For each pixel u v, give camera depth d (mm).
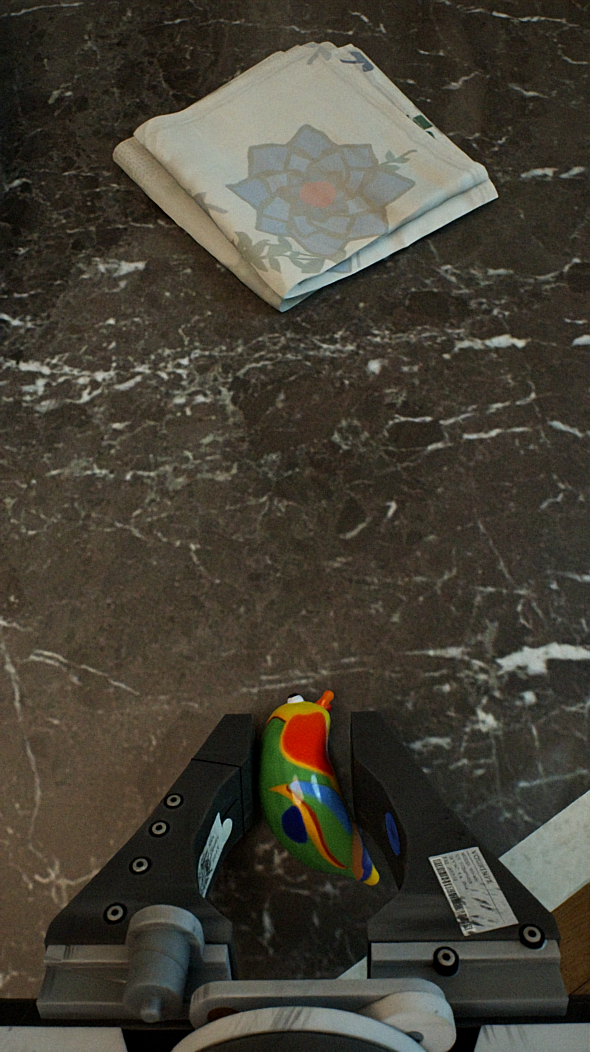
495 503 281
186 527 278
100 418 294
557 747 251
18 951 231
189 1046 138
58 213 328
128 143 331
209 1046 136
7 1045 154
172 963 152
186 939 159
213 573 272
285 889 237
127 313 310
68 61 360
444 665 261
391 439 290
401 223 310
